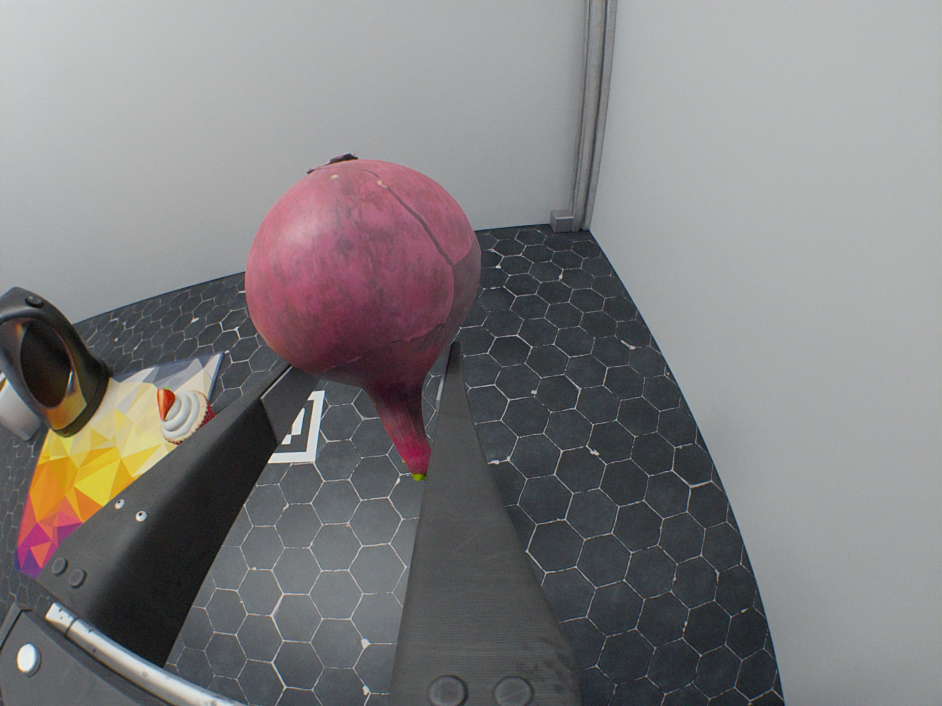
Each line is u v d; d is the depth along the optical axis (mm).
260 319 89
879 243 121
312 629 248
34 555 241
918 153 77
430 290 91
